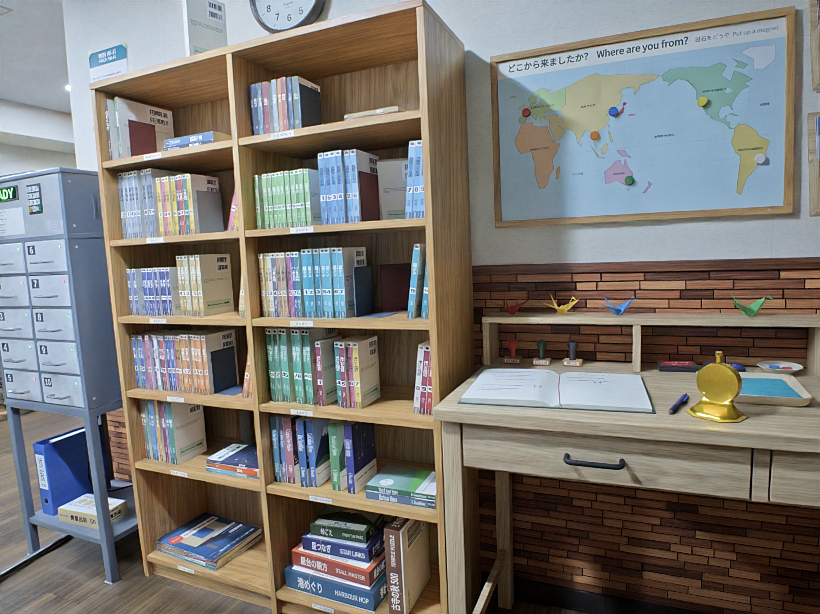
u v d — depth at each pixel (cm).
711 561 131.3
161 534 175.8
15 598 160.0
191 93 162.8
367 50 135.1
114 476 219.7
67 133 397.7
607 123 128.4
